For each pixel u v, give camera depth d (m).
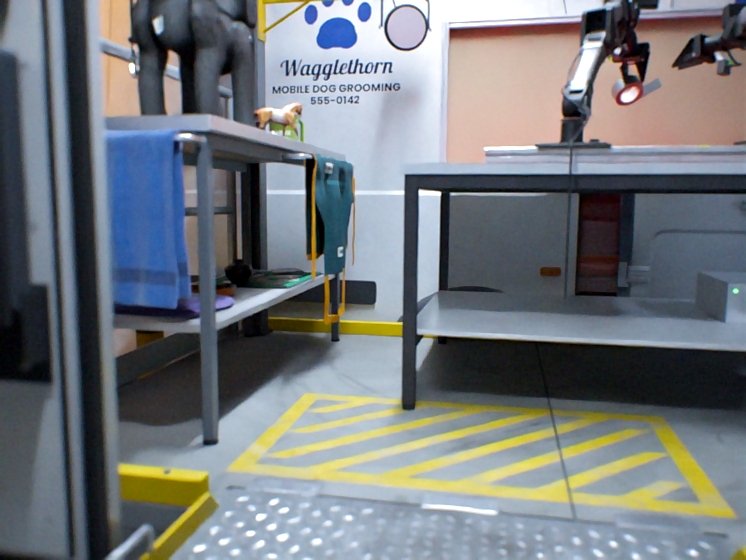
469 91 2.682
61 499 0.919
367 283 2.996
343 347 2.700
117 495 1.008
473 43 2.657
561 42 2.587
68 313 0.896
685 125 2.528
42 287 0.881
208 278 1.561
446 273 2.741
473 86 2.677
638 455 1.569
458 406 1.933
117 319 1.657
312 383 2.165
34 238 0.879
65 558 0.924
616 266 2.784
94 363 0.912
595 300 2.508
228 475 1.437
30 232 0.879
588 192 2.586
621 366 2.423
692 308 2.335
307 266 3.057
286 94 3.005
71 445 0.911
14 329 0.897
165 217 1.472
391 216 2.953
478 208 2.873
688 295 2.788
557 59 2.598
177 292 1.484
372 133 2.938
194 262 3.167
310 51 2.985
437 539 1.157
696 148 1.655
